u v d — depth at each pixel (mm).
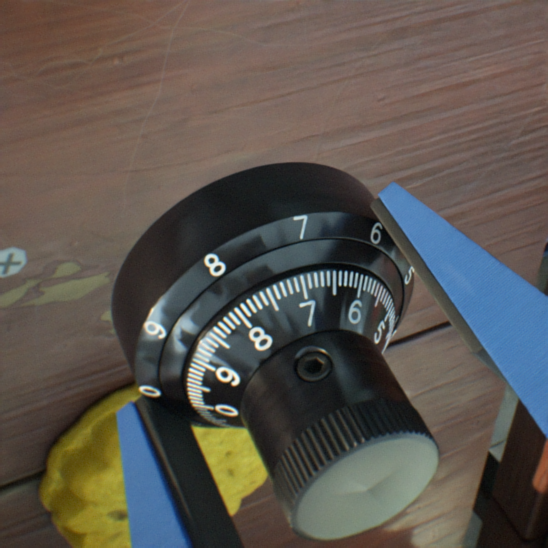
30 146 215
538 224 312
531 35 264
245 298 175
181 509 172
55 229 230
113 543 284
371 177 267
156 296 177
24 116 210
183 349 178
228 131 237
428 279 171
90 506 272
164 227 181
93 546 282
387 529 378
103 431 265
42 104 211
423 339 321
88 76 212
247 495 325
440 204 286
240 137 239
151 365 181
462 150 277
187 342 178
